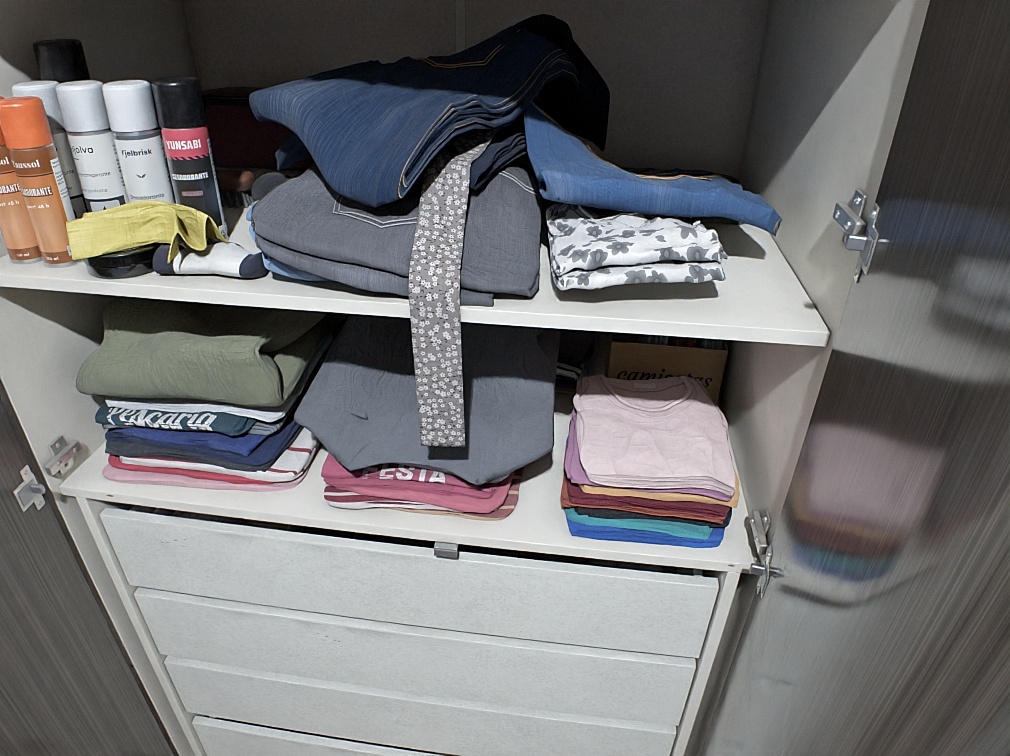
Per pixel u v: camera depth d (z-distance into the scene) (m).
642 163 1.043
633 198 0.647
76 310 0.845
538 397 0.815
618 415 0.823
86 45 0.811
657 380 0.915
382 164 0.627
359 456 0.776
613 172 0.682
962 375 0.300
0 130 0.636
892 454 0.376
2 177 0.653
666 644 0.853
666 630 0.839
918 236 0.390
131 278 0.675
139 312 0.816
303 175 0.732
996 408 0.262
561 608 0.841
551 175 0.639
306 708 1.047
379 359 0.869
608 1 0.930
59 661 0.837
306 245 0.618
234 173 0.875
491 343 0.843
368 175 0.629
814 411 0.598
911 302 0.385
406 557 0.828
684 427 0.797
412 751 1.100
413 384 0.856
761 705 0.593
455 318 0.630
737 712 0.701
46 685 0.813
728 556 0.762
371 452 0.782
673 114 0.999
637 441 0.781
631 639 0.856
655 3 0.923
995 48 0.311
